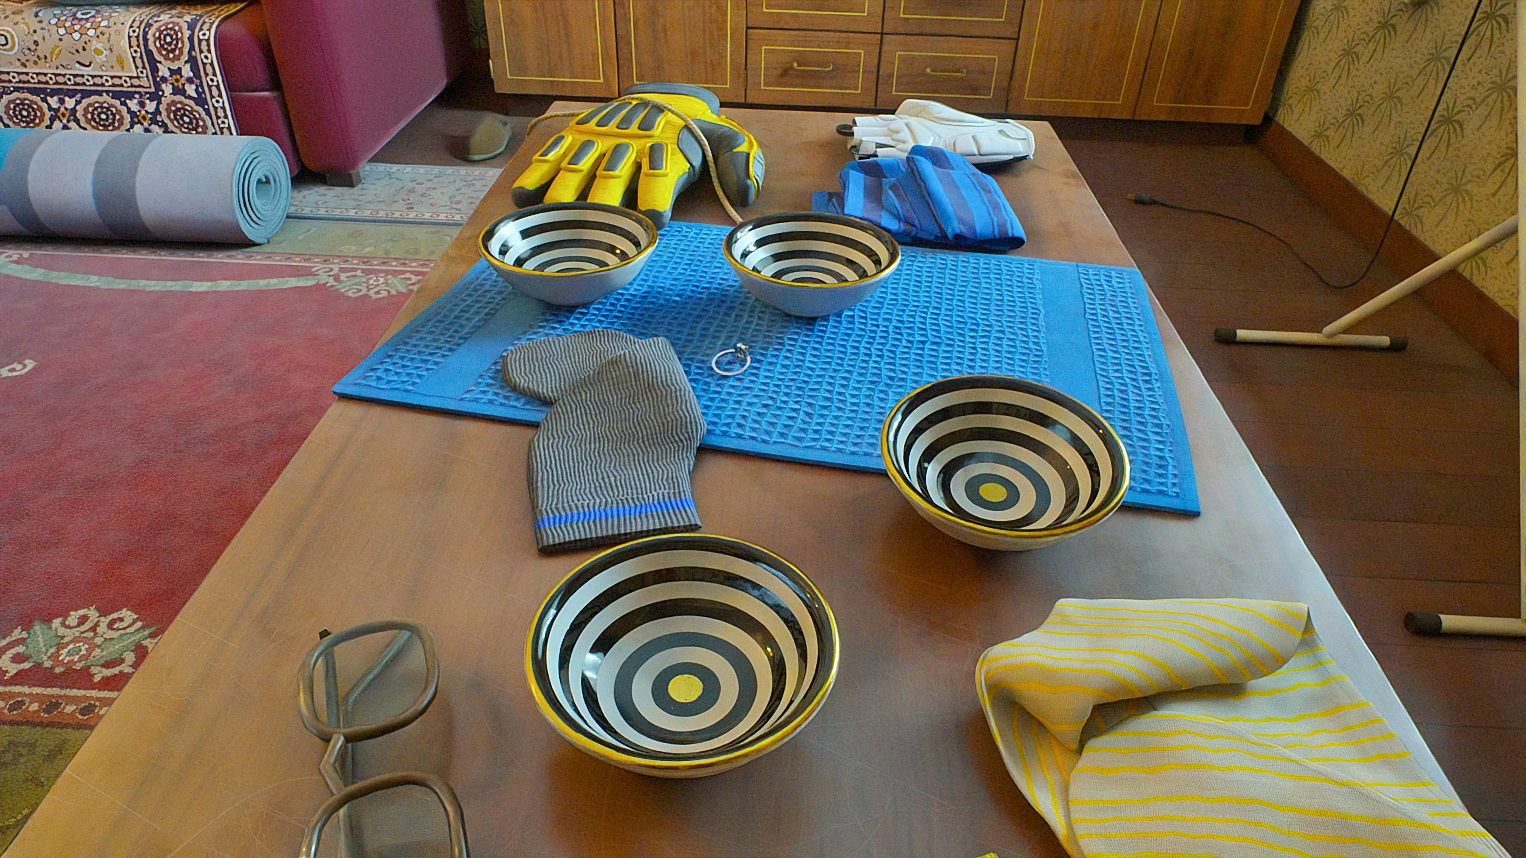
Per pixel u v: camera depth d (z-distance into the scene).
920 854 0.296
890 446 0.408
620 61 2.811
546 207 0.598
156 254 2.125
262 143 2.166
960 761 0.324
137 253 2.126
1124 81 2.783
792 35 2.750
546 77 2.846
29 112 2.287
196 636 0.359
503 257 0.567
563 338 0.529
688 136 0.724
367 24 2.399
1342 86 2.497
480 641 0.361
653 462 0.446
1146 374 0.524
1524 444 1.315
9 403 1.650
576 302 0.566
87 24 2.216
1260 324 2.017
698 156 0.711
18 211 2.057
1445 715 1.202
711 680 0.337
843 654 0.360
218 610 0.369
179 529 1.406
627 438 0.456
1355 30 2.450
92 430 1.595
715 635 0.352
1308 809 0.294
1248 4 2.653
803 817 0.305
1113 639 0.339
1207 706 0.335
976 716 0.339
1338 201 2.475
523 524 0.414
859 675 0.352
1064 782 0.312
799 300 0.532
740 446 0.460
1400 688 1.235
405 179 2.518
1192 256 2.281
